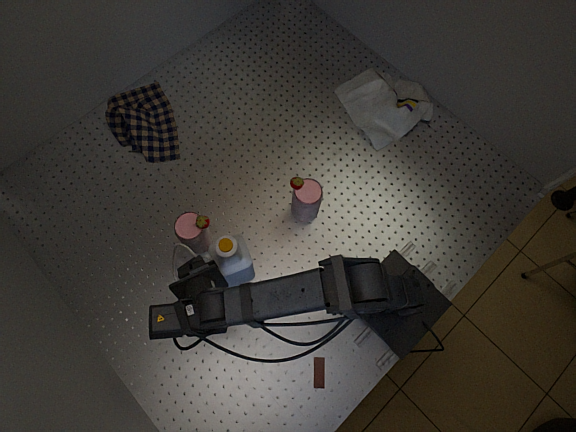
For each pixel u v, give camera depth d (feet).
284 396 2.964
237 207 3.496
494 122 3.583
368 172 3.646
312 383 3.000
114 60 3.593
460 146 3.765
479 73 3.363
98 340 3.077
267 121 3.819
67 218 3.427
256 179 3.597
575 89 2.847
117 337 3.088
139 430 2.587
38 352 2.221
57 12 2.925
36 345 2.261
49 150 3.659
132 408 2.756
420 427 5.474
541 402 5.620
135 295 3.206
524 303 6.112
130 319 3.138
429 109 3.795
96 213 3.449
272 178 3.604
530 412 5.570
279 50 4.131
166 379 2.989
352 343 3.109
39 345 2.291
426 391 5.638
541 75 2.968
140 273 3.270
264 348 3.119
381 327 3.041
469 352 5.839
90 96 3.689
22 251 3.224
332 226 3.451
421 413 5.536
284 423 2.935
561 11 2.585
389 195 3.568
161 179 3.577
